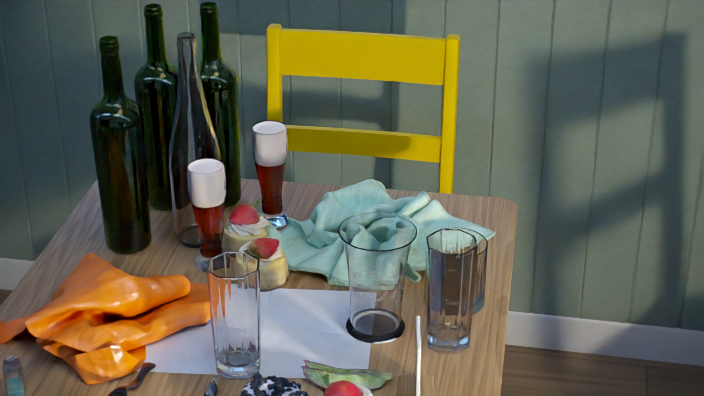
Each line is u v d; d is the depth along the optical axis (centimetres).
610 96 260.6
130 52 278.3
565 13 254.2
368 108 273.0
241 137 282.7
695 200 267.7
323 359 160.9
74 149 293.1
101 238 189.0
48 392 154.9
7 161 298.5
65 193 299.5
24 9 278.6
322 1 263.5
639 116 261.4
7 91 289.4
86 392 154.8
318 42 236.2
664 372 284.1
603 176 269.3
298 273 179.8
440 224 191.6
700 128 260.0
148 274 179.7
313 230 184.1
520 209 277.0
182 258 183.6
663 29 252.0
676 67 254.9
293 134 243.9
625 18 252.2
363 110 273.5
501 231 190.5
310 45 236.7
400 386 152.2
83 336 157.3
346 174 281.7
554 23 255.7
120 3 273.2
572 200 273.5
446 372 158.3
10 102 290.7
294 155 282.1
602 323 286.4
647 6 250.2
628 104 260.6
